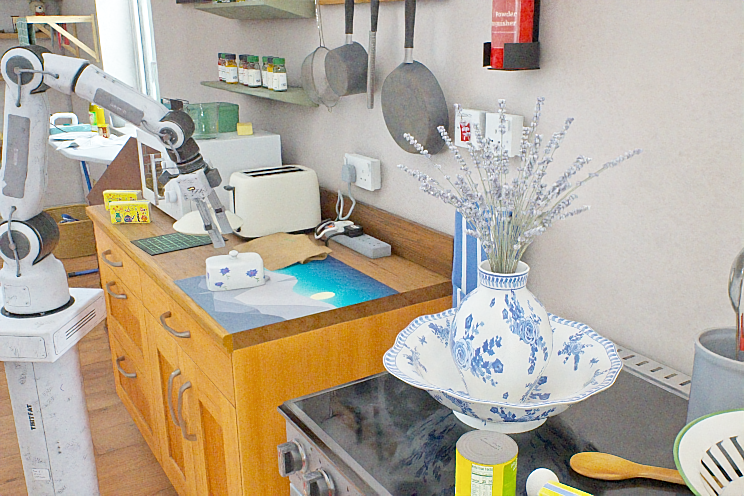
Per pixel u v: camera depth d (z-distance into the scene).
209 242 2.175
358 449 1.086
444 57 1.745
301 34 2.340
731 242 1.197
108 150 3.983
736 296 0.923
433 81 1.703
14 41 5.543
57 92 5.792
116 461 2.688
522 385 1.109
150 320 2.160
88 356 3.541
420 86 1.701
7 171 1.637
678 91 1.231
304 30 2.318
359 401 1.223
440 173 1.839
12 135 1.614
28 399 1.749
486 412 1.051
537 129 1.526
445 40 1.731
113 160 3.386
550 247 1.553
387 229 2.064
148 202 2.403
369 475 1.022
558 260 1.540
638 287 1.374
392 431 1.132
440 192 1.017
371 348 1.761
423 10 1.782
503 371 1.084
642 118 1.301
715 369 1.005
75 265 4.879
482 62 1.634
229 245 2.155
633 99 1.311
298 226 2.238
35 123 1.620
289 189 2.192
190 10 3.168
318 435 1.123
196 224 1.939
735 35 1.131
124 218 2.400
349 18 1.946
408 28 1.725
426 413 1.183
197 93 3.276
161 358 2.160
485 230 1.069
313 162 2.424
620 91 1.331
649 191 1.316
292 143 2.535
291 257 1.979
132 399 2.657
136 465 2.663
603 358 1.148
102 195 3.221
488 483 0.881
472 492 0.892
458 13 1.674
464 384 1.163
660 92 1.261
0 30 5.413
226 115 2.488
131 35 4.755
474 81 1.668
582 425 1.142
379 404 1.212
